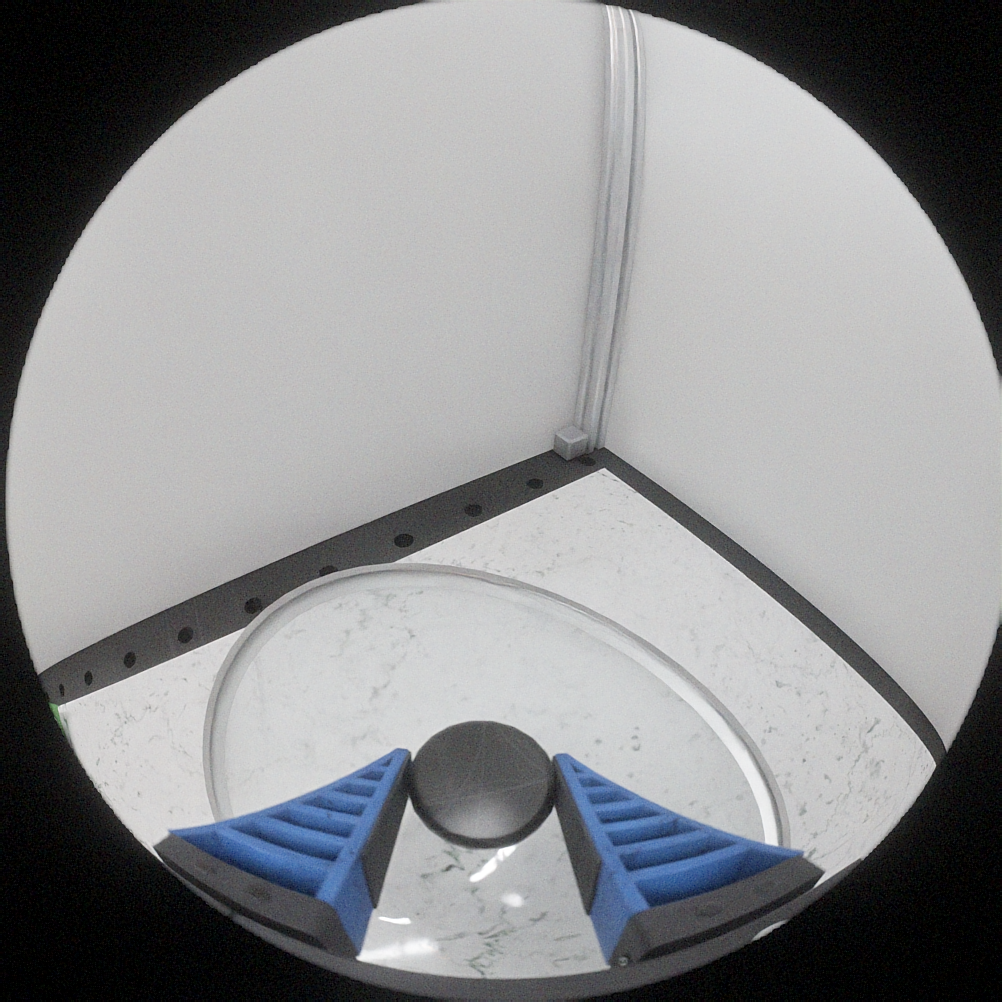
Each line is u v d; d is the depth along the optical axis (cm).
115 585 18.0
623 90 17.6
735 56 9.7
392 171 16.8
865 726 16.6
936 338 11.8
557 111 18.6
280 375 19.8
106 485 15.5
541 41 14.0
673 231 23.2
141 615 20.1
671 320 26.5
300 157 13.6
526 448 33.9
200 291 14.7
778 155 14.5
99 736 12.6
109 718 14.1
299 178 14.4
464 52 13.2
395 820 9.2
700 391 26.9
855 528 20.2
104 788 9.2
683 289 24.7
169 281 13.3
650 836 7.6
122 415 14.8
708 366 25.6
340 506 26.5
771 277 19.4
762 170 16.0
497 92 16.1
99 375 12.8
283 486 23.2
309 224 16.2
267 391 19.8
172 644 19.6
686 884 5.4
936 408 13.4
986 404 9.4
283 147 12.7
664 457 31.5
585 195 23.7
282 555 25.6
